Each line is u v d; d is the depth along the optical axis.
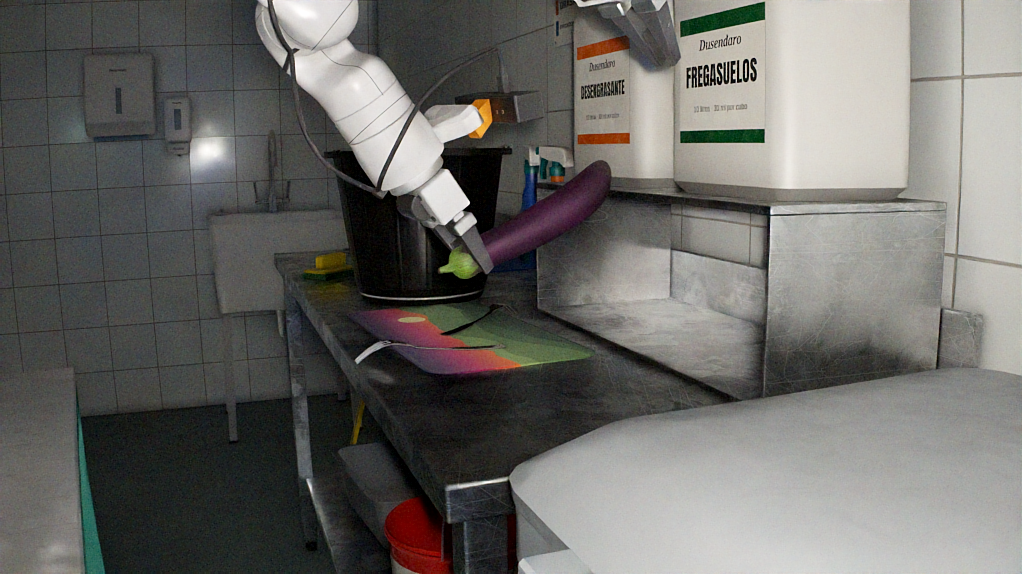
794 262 0.822
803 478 0.474
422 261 1.417
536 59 2.013
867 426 0.559
